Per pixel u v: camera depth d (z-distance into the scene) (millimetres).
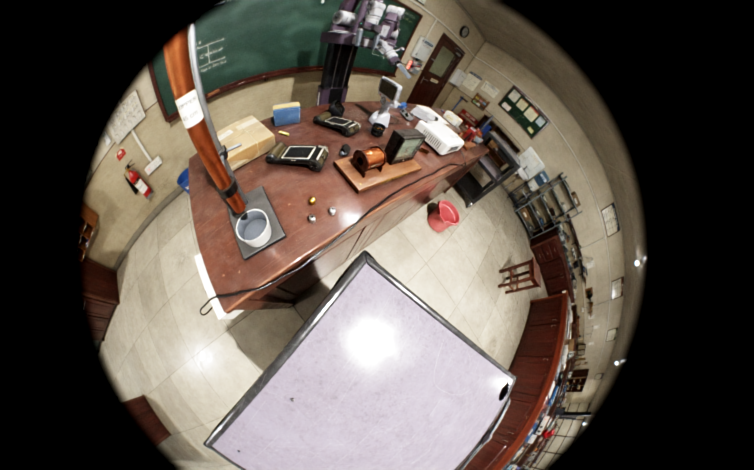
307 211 431
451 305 1474
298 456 109
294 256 383
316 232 418
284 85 1021
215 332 853
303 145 468
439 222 1584
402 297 258
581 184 1007
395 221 1209
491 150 2733
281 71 818
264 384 155
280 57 653
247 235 340
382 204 503
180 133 580
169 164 688
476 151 1009
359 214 469
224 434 81
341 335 215
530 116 1341
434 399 205
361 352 213
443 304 1454
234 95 747
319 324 213
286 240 390
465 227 1915
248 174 419
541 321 1430
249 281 332
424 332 246
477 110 2315
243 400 131
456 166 758
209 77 367
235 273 326
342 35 312
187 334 731
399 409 188
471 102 2272
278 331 1030
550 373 654
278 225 382
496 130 2290
